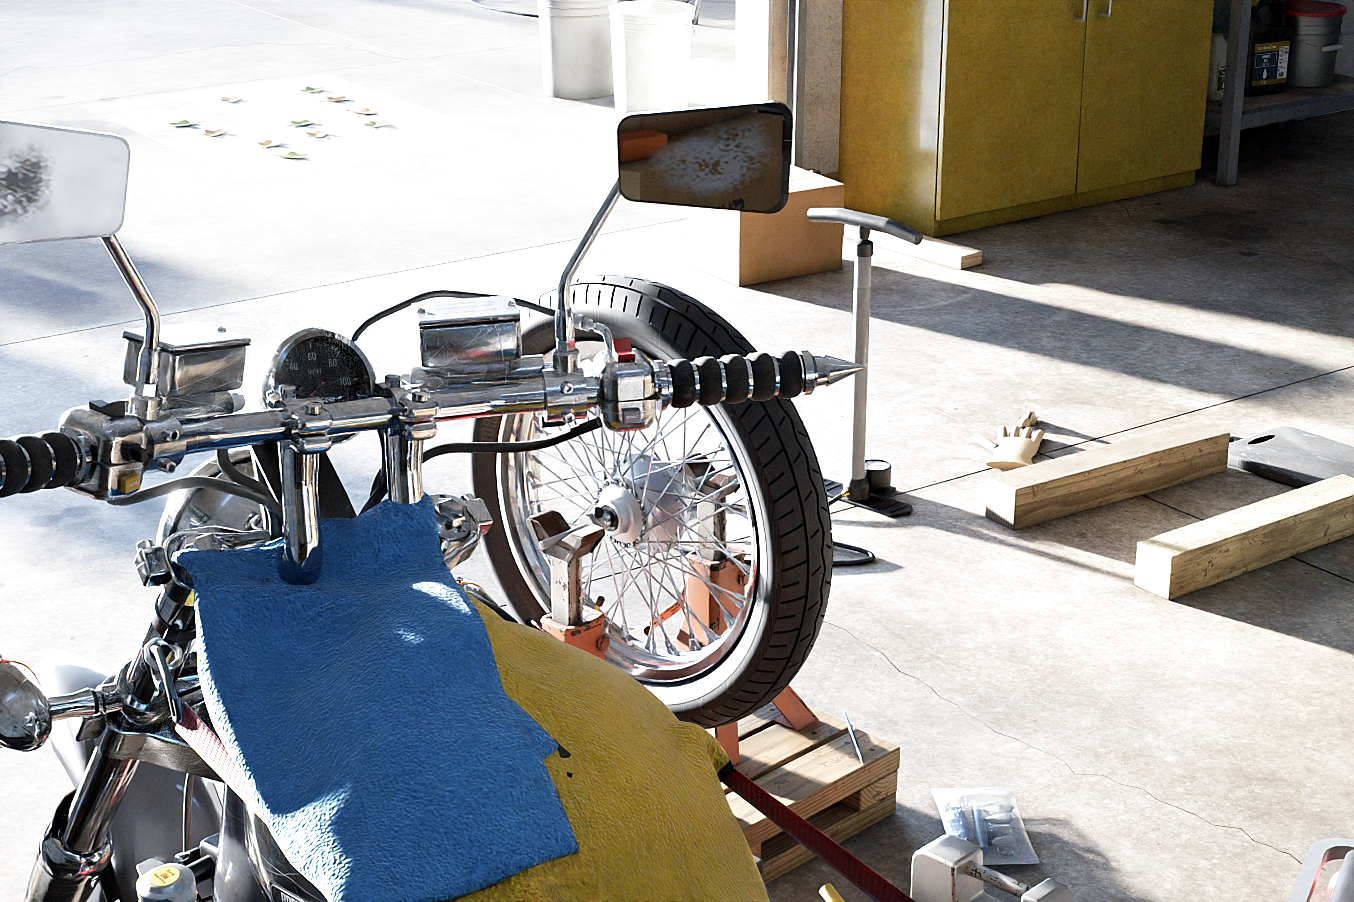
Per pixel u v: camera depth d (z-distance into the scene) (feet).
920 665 13.275
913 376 18.086
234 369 5.647
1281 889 11.006
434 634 5.486
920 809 11.721
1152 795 11.857
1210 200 23.209
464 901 5.116
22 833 11.496
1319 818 11.636
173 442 5.371
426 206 22.985
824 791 11.181
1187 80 23.195
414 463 5.869
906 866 11.202
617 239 21.837
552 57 27.613
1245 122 23.641
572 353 5.990
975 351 18.671
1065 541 14.985
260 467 6.042
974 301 19.964
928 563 14.650
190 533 5.817
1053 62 22.034
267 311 19.689
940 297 20.075
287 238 21.869
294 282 20.501
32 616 13.900
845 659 13.348
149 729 6.230
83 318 19.502
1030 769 12.115
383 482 6.037
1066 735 12.471
